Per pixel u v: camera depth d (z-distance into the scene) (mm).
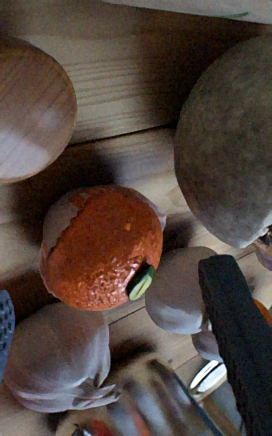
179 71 153
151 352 289
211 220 137
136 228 136
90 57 127
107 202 136
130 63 137
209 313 121
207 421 258
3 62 84
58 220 139
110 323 242
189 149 133
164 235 217
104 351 176
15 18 106
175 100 160
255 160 115
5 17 105
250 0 62
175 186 196
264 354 92
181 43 145
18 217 148
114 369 263
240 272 120
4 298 129
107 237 131
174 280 206
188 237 235
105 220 132
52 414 267
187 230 229
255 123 115
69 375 161
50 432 283
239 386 93
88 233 131
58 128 102
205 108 127
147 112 155
